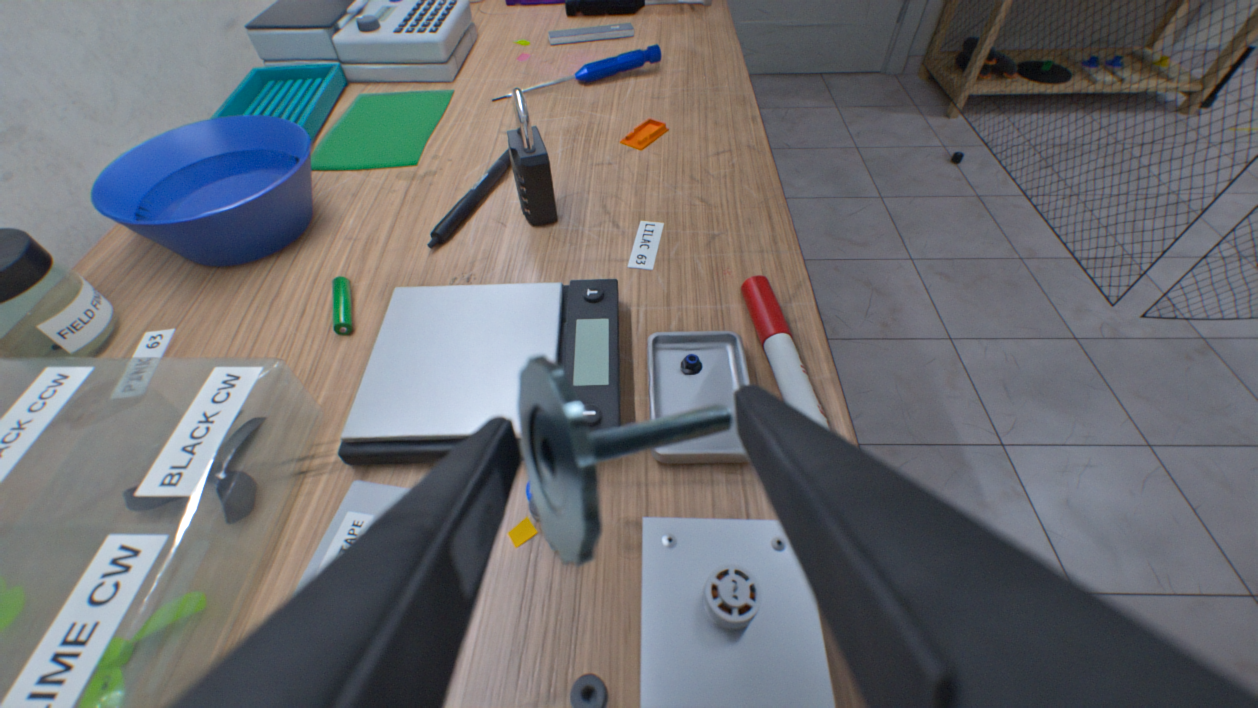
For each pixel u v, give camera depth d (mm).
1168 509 1053
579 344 275
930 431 1178
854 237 1603
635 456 253
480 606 212
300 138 359
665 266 337
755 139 431
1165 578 973
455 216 361
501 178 405
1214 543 1010
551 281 331
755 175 399
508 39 573
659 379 277
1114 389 1235
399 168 417
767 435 83
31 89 348
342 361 295
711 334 285
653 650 176
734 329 302
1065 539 1022
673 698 167
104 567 181
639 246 349
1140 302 1406
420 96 492
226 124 371
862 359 1310
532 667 199
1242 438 1147
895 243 1581
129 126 415
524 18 610
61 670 162
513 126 454
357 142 442
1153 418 1184
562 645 203
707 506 236
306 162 338
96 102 389
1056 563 994
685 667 173
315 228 371
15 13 339
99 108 391
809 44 2202
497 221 371
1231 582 965
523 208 364
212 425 217
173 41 454
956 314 1396
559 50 552
